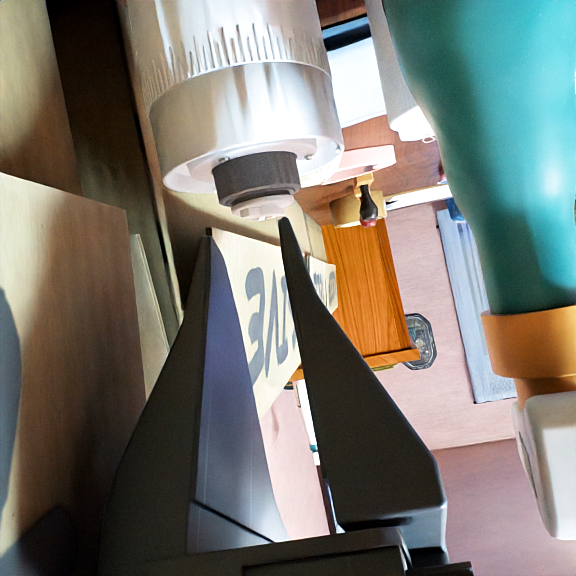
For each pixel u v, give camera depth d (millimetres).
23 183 109
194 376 119
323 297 881
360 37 304
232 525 125
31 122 143
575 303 140
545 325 137
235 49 150
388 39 239
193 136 154
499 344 147
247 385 152
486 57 124
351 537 93
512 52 122
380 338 1465
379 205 944
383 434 101
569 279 140
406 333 1455
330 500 2485
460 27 122
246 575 95
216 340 131
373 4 244
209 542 110
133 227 225
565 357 136
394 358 1449
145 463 110
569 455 118
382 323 1464
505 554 2904
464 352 4642
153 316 211
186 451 109
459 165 143
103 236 142
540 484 124
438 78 133
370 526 100
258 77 151
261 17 152
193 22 151
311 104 158
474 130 134
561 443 117
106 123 226
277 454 1674
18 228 105
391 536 93
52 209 118
